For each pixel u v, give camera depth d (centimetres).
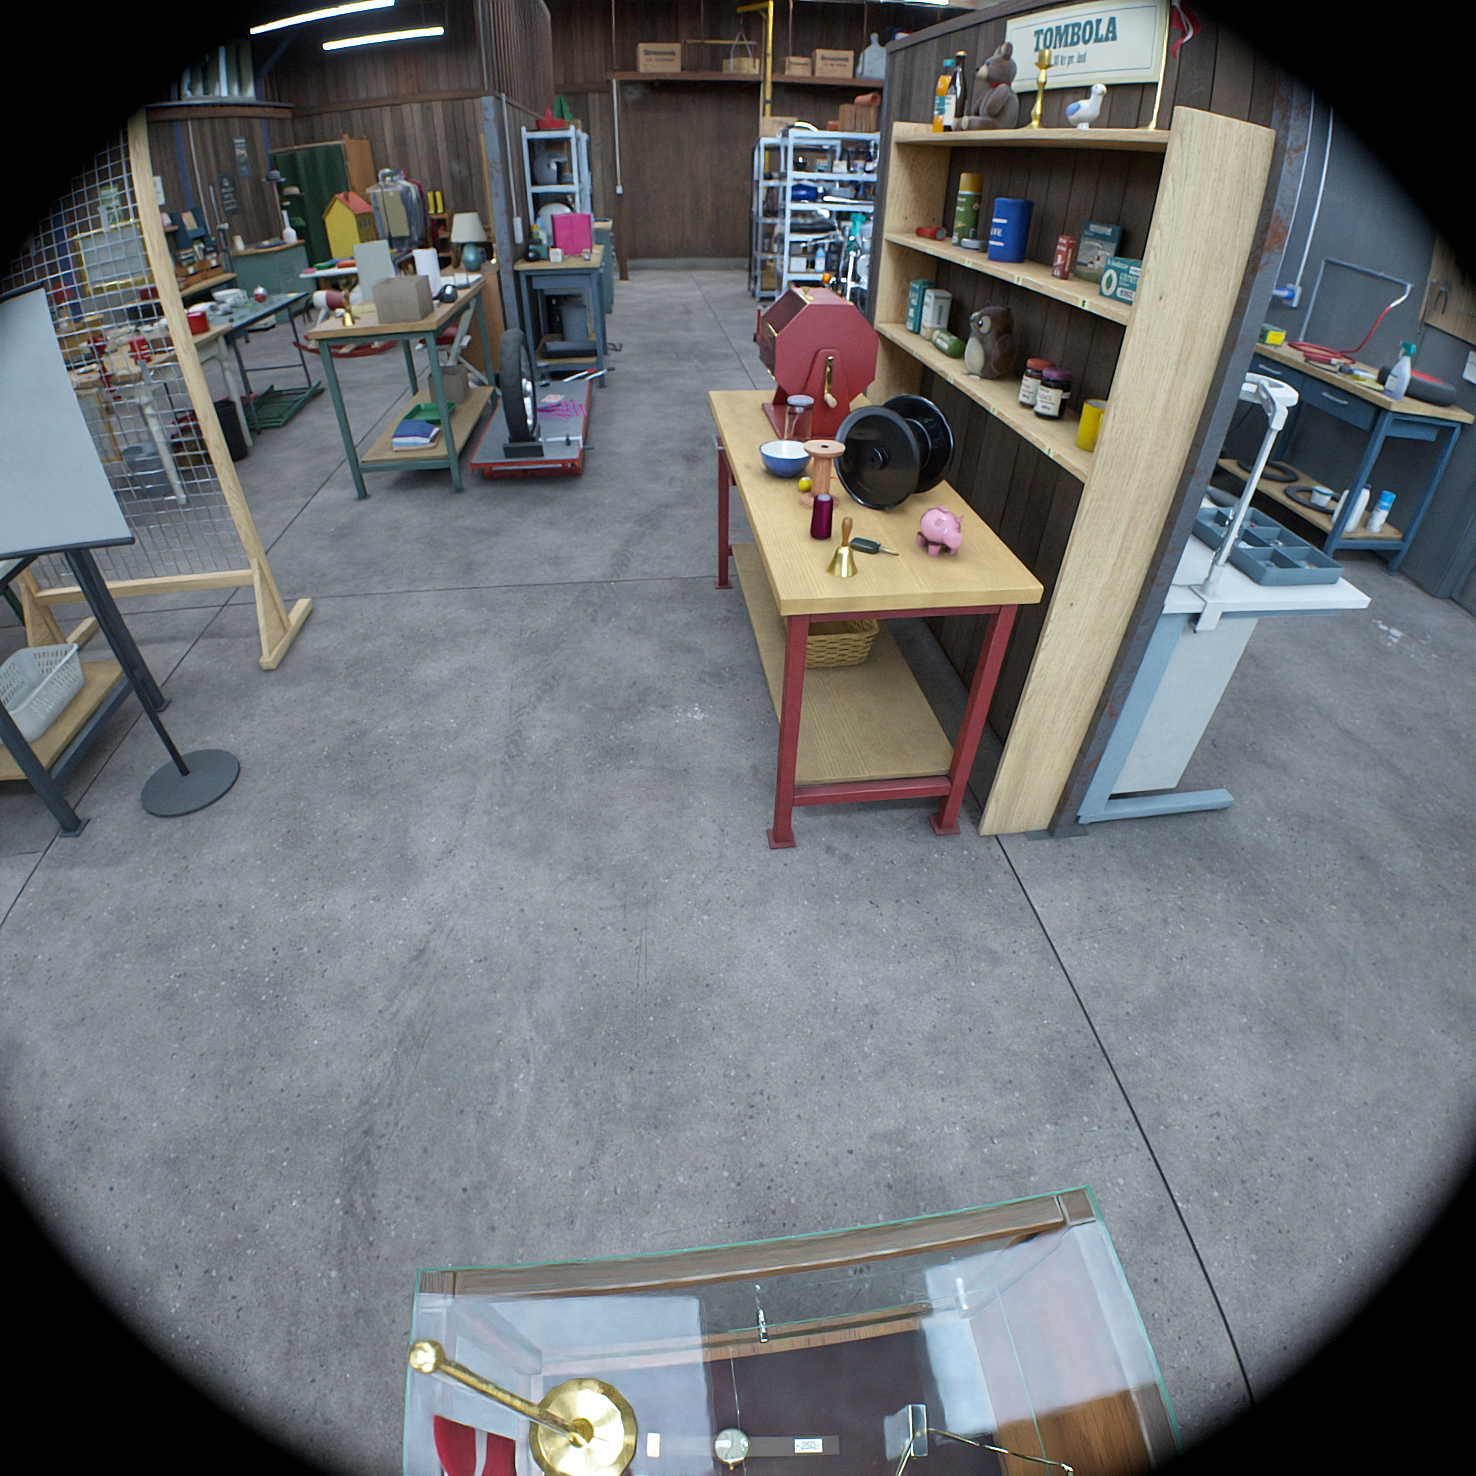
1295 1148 135.0
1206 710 185.4
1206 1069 149.9
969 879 191.7
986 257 186.1
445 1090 146.4
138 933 171.9
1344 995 162.3
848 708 215.3
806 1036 157.7
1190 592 162.6
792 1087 148.9
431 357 347.6
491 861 194.4
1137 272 127.5
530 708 245.8
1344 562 350.6
